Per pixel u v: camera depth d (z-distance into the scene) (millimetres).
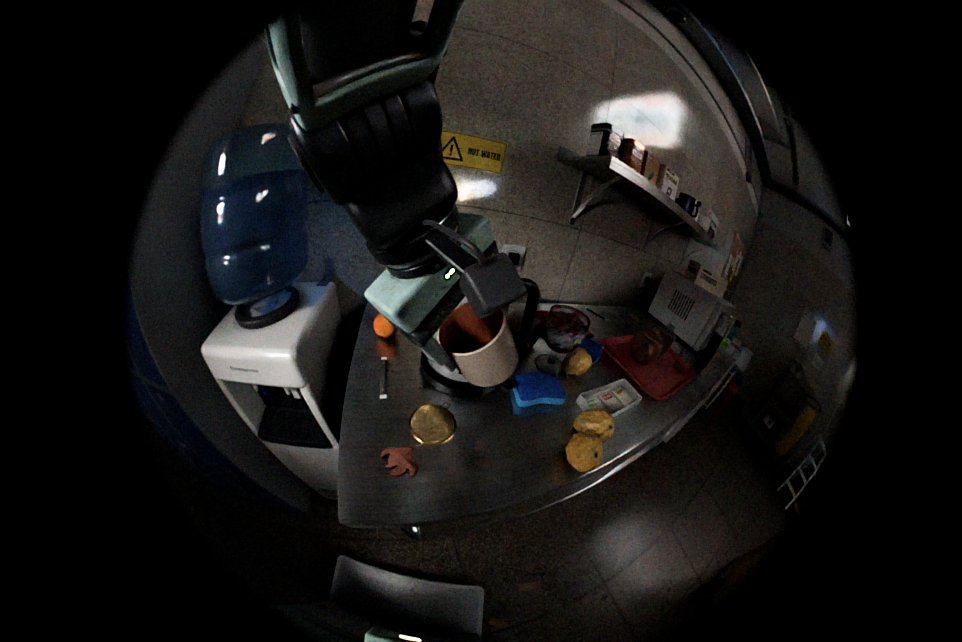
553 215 693
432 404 359
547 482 286
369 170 88
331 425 425
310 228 476
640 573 454
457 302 188
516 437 355
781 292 1144
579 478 299
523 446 341
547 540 733
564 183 639
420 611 277
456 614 294
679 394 507
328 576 316
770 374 1272
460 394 405
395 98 65
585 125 532
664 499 872
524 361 539
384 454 272
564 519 840
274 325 330
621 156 474
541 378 458
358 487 220
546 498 565
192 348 194
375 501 211
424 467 278
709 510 669
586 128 539
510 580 534
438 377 415
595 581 485
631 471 1101
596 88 448
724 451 1123
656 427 397
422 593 359
